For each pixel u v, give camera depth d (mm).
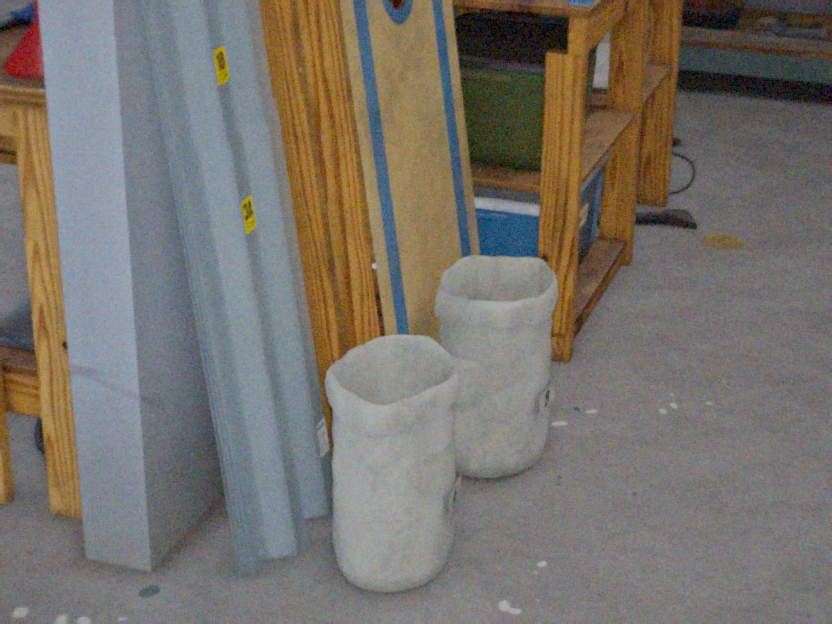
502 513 3345
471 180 3798
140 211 2895
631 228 4504
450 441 3059
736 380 3906
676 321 4213
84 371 3011
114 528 3130
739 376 3925
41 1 2746
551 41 4006
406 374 3179
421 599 3063
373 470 2971
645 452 3582
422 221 3504
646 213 4826
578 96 3723
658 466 3526
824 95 6059
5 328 3346
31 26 2988
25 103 2917
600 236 4542
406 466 2970
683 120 5770
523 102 3857
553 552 3213
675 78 4818
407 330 3432
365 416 2919
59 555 3192
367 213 3228
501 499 3396
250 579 3120
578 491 3428
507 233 3997
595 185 4310
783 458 3561
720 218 4891
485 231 4015
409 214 3432
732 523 3316
